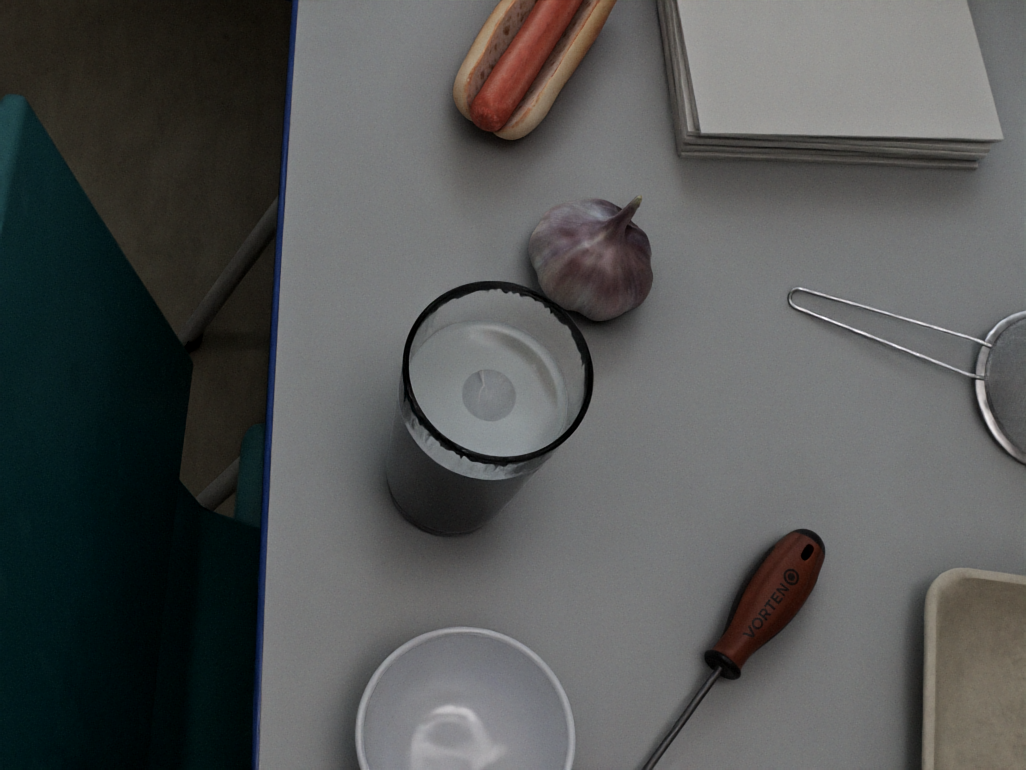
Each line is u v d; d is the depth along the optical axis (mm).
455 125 724
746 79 732
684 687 650
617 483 677
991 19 817
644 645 653
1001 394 714
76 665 660
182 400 823
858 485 700
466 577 648
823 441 704
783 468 696
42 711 618
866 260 744
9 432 582
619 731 638
